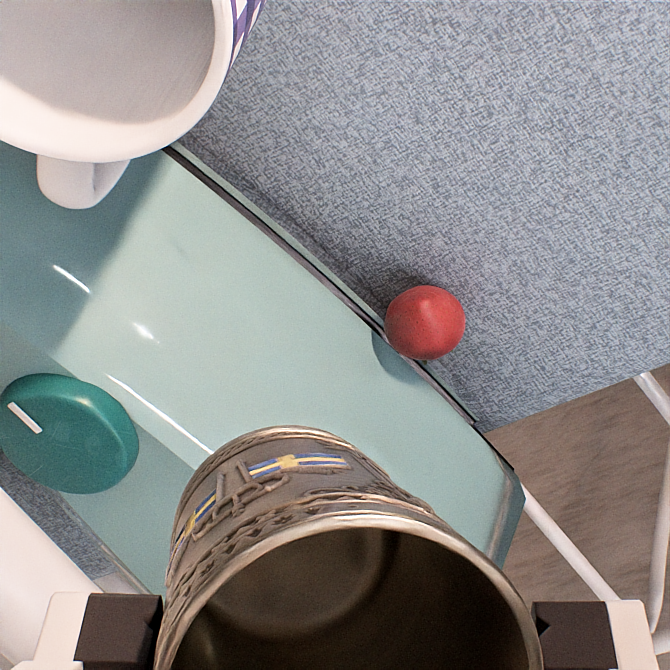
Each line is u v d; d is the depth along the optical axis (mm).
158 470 493
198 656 245
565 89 468
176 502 500
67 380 475
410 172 499
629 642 224
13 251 467
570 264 506
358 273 528
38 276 469
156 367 480
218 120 503
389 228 514
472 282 520
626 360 525
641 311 511
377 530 263
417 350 510
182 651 237
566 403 1045
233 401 489
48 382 475
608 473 967
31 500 639
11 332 471
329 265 522
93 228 478
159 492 499
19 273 467
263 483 230
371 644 257
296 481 226
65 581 450
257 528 210
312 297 515
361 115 490
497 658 226
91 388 476
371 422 513
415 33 468
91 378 477
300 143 501
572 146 479
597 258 502
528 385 541
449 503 525
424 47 470
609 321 517
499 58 467
